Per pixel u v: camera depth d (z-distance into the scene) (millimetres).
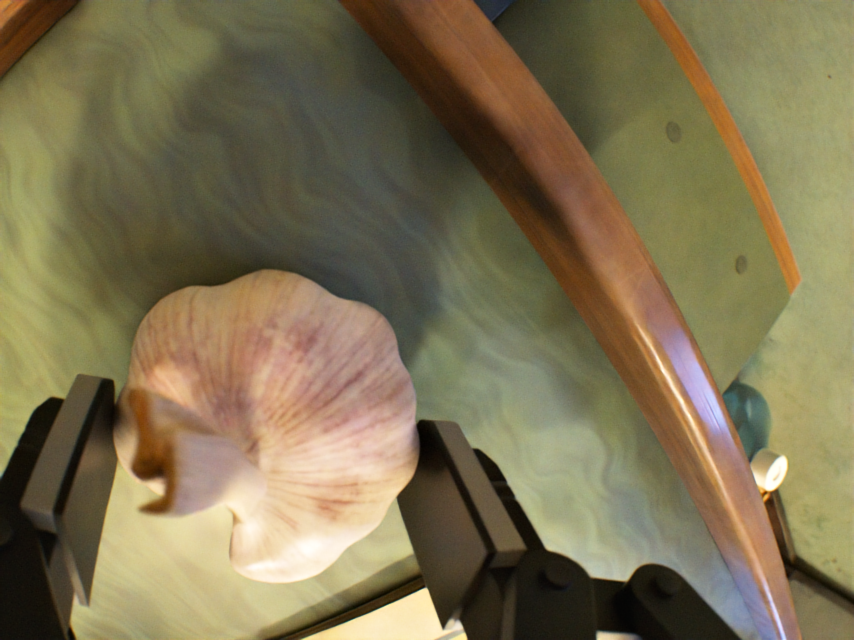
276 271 90
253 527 76
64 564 54
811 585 1115
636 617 64
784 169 530
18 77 87
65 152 94
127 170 99
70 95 93
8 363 96
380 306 117
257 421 76
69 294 99
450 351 123
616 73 421
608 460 139
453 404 125
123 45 94
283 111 106
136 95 97
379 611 122
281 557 78
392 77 111
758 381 906
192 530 113
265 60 104
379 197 114
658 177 444
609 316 113
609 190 101
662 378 112
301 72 106
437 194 117
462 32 89
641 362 115
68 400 72
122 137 98
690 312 472
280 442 76
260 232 109
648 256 105
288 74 105
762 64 449
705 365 114
